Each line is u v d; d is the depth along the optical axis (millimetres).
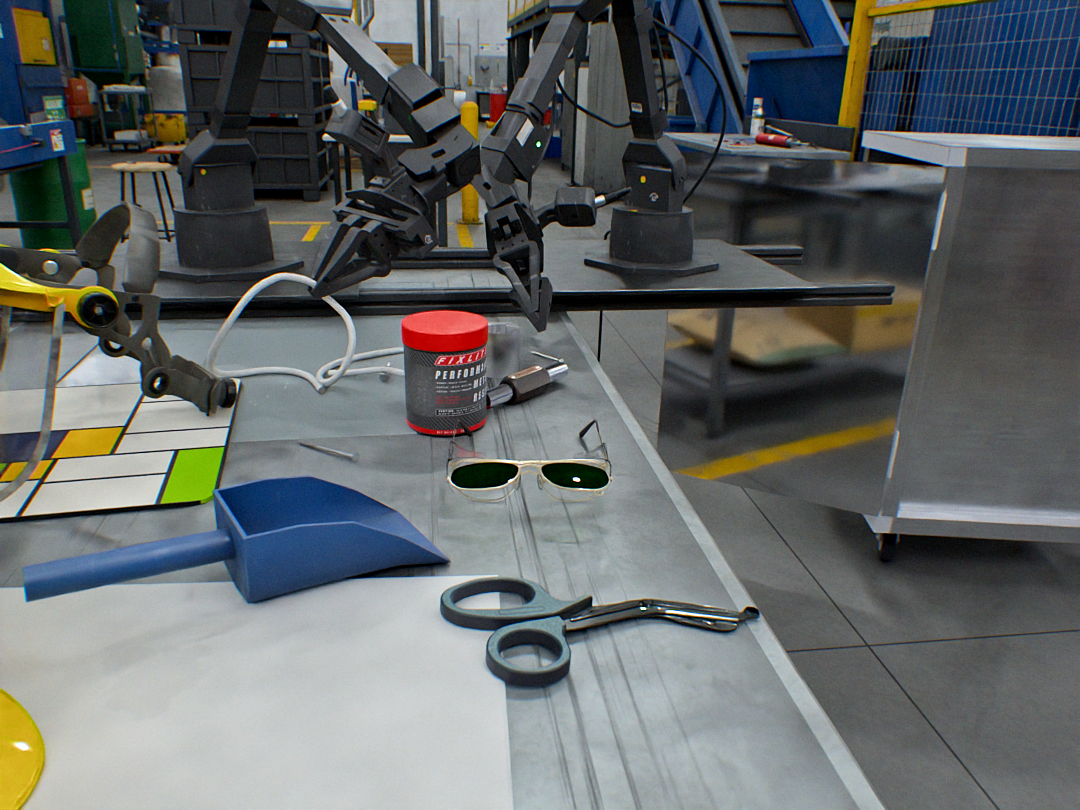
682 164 1216
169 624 471
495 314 1123
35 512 582
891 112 4305
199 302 1054
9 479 627
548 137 1117
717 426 2162
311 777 371
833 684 1793
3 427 717
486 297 1117
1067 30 4199
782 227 1933
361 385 850
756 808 364
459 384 716
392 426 752
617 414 794
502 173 1036
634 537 579
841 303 1213
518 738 399
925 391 1977
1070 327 1900
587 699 425
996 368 1945
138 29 14436
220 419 747
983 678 1824
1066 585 2181
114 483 626
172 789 363
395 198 798
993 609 2070
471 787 368
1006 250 1847
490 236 979
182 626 469
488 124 22578
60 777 367
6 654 443
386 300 1095
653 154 1215
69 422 731
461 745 391
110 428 721
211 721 401
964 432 2007
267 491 536
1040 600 2113
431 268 1381
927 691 1780
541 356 956
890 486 2030
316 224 7170
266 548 469
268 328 1031
